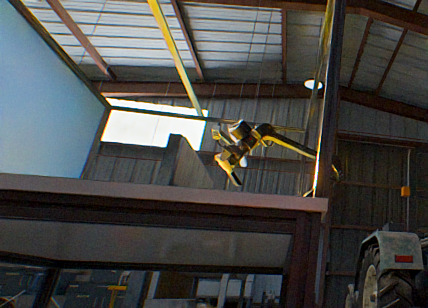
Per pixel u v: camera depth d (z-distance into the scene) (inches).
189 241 50.75
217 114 298.51
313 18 255.48
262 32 264.01
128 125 279.08
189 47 256.22
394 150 333.49
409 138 324.56
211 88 300.78
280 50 284.39
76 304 206.62
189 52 272.76
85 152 92.57
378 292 122.72
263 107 310.63
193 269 89.91
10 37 64.75
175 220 28.53
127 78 292.04
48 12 221.87
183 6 230.57
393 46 281.65
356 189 311.08
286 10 234.34
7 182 26.20
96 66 274.47
